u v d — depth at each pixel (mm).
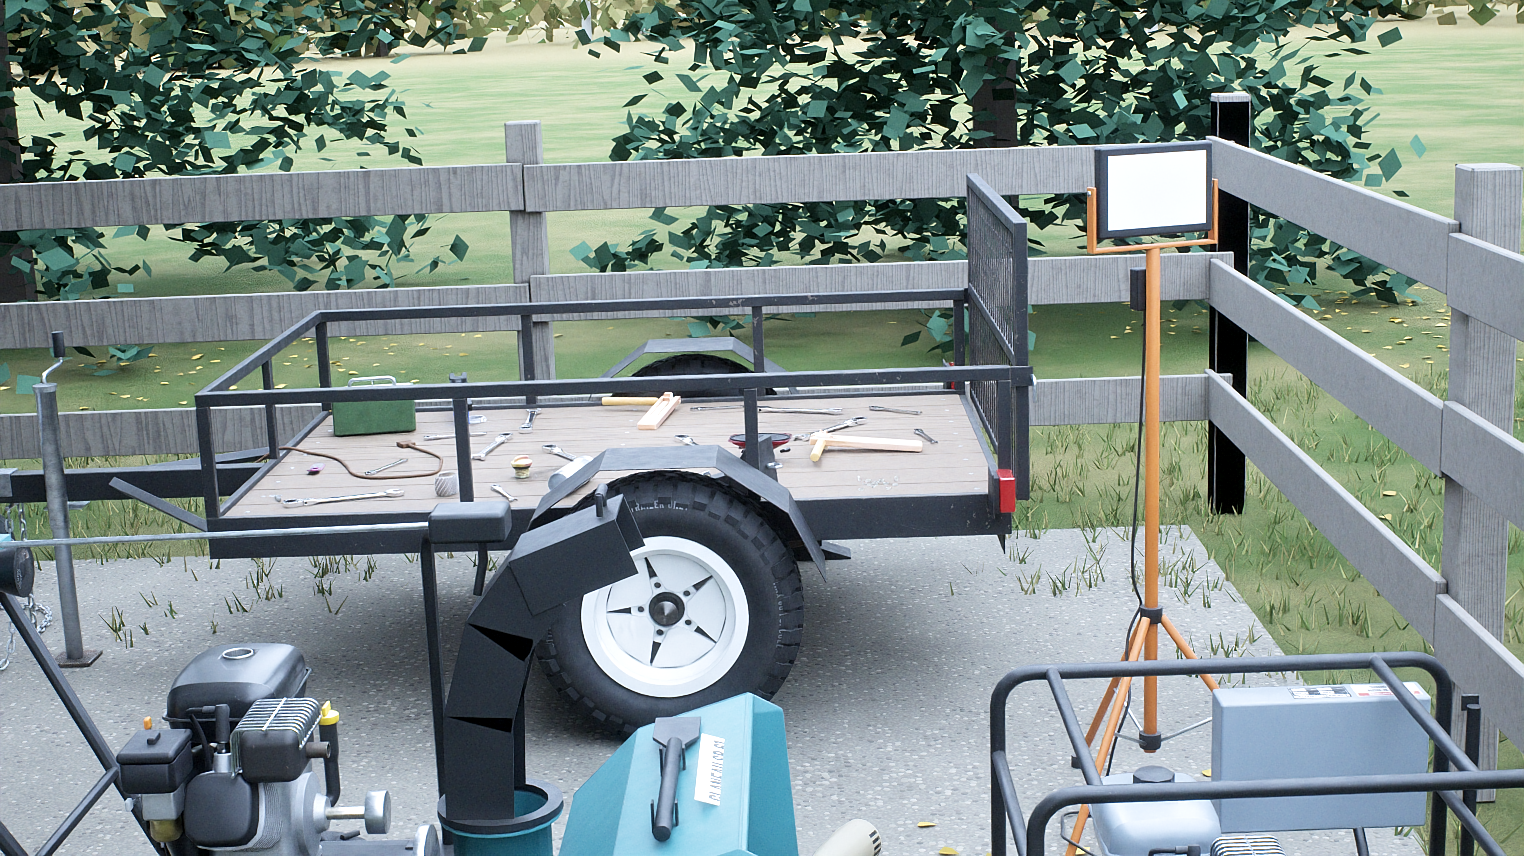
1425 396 4034
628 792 3042
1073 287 6112
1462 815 3096
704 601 4496
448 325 6162
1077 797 2699
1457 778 2689
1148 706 3986
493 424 5580
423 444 5362
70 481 5207
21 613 3187
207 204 6093
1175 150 3764
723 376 4532
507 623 2881
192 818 2792
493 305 5707
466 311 5710
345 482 4969
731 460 4499
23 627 3184
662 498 4384
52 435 5124
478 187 6072
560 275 6127
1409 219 4087
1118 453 7090
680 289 6129
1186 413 6189
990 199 4966
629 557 2853
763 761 3317
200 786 2802
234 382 4821
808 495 4673
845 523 4598
